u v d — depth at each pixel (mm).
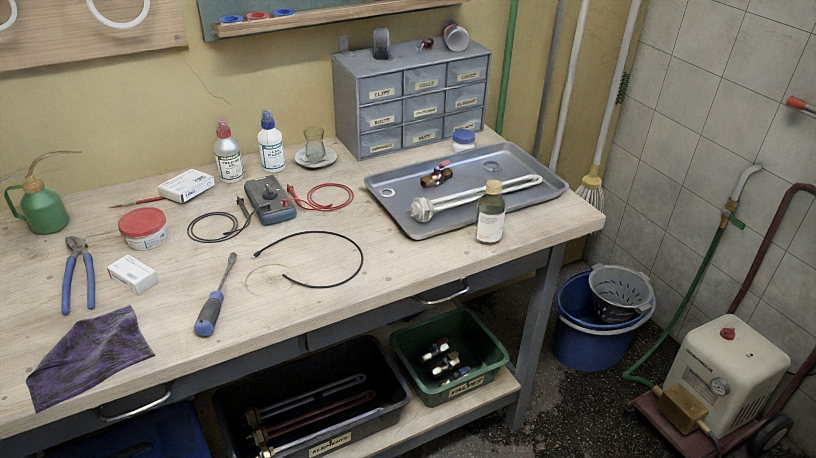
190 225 1337
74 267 1218
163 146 1478
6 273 1200
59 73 1279
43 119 1315
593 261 2603
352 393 1767
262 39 1445
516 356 2215
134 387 1012
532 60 1888
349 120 1548
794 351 1854
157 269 1219
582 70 2017
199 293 1165
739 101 1791
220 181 1485
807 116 1626
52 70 1270
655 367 2186
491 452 1897
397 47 1584
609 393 2089
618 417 2011
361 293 1174
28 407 950
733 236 1937
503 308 2415
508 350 2238
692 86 1922
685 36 1895
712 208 1980
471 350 1909
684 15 1878
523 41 1828
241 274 1211
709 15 1802
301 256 1260
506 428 1969
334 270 1227
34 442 1048
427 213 1322
